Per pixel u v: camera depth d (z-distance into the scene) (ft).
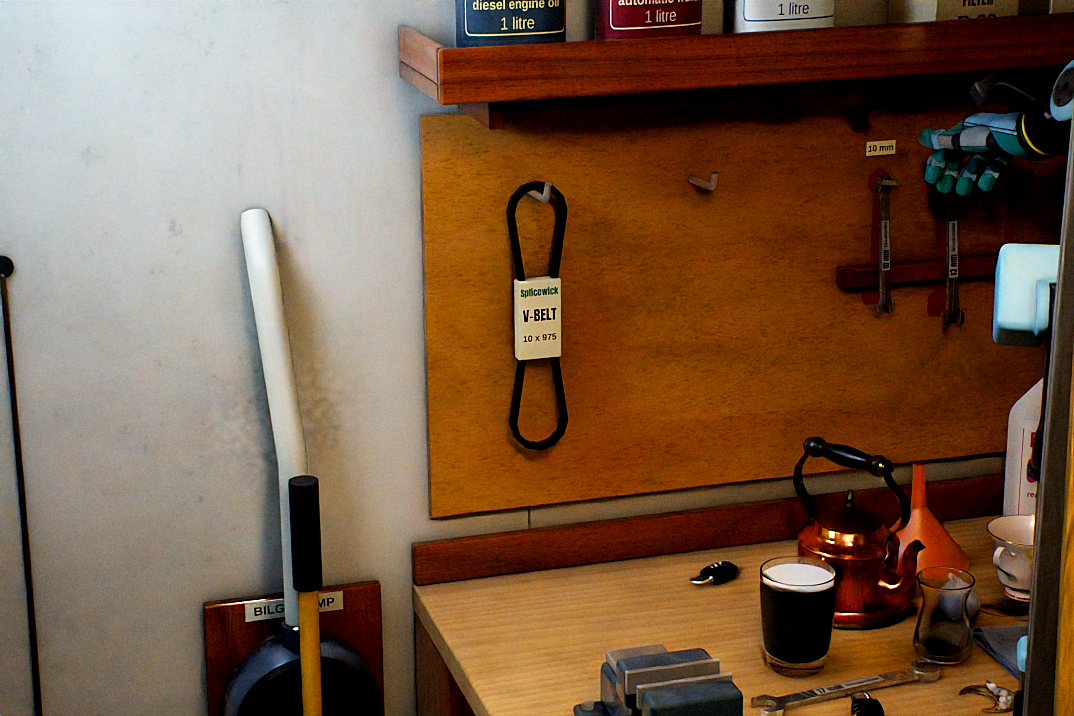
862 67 7.010
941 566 7.756
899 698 6.797
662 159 7.508
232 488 7.430
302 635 7.242
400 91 7.191
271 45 7.012
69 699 7.478
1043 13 7.409
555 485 7.761
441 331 7.444
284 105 7.084
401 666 7.840
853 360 7.988
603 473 7.807
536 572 7.824
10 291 6.991
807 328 7.888
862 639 7.235
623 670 6.280
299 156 7.151
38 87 6.827
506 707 6.742
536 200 7.407
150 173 7.015
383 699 7.800
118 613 7.438
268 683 7.366
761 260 7.746
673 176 7.540
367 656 7.724
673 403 7.810
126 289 7.106
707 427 7.883
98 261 7.049
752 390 7.894
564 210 7.332
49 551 7.295
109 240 7.040
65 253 7.009
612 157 7.447
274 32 7.002
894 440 8.147
